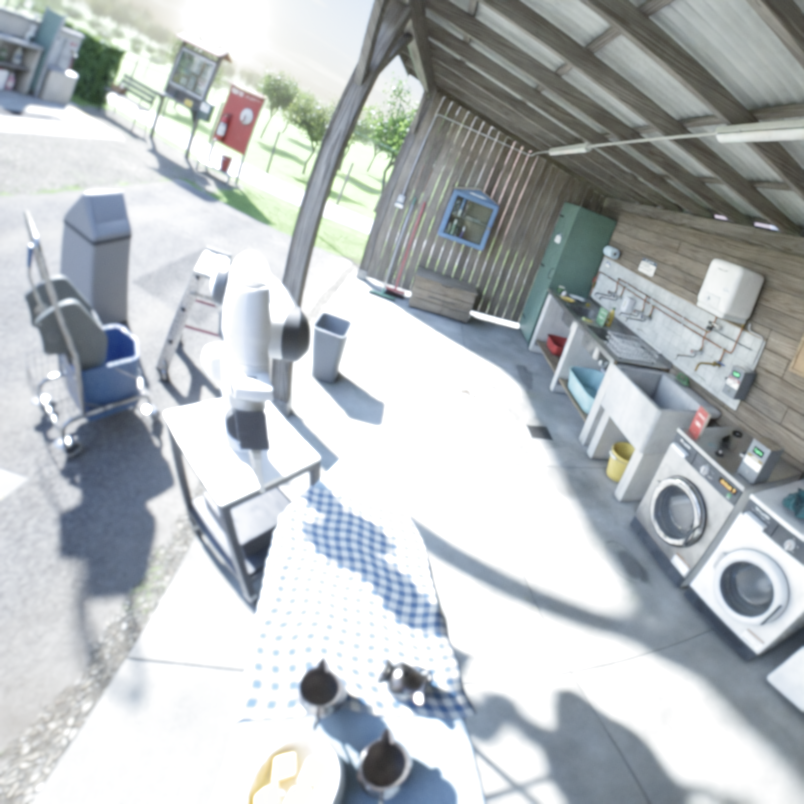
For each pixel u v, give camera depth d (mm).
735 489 1538
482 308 4844
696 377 2857
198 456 391
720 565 1318
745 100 1672
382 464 1555
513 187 4894
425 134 4225
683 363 3041
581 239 4782
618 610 1192
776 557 1184
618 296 4179
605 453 2711
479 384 3099
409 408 2229
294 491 949
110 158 1354
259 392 286
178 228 1889
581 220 4752
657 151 2792
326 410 1669
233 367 283
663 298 3604
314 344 1861
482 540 1387
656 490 1871
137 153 1974
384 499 685
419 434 2014
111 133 1595
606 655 865
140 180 1724
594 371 3720
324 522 477
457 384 2911
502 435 2483
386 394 2229
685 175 2944
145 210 1534
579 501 2058
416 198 4263
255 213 3656
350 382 2097
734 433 1931
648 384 2935
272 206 4324
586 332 3373
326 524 476
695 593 1348
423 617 383
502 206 4848
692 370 2926
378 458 1581
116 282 638
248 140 4036
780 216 2709
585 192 5426
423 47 2416
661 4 1245
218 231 2522
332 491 590
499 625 873
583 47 1822
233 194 3631
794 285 2478
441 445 2025
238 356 295
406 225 4230
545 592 1186
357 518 562
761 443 1640
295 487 977
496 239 4856
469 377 3145
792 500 1367
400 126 10257
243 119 3867
